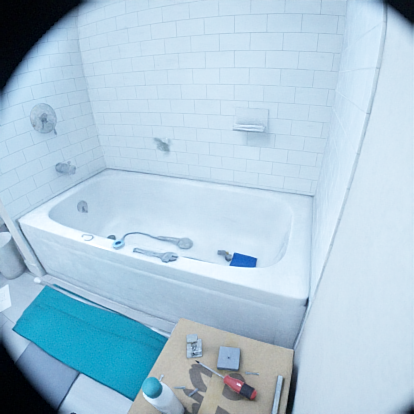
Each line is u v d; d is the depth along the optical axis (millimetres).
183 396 580
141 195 1618
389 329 197
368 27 412
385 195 274
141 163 1580
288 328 846
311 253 914
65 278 1266
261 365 655
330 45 919
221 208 1470
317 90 1036
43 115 1119
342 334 338
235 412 549
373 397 187
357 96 487
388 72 306
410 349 155
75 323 1049
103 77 1313
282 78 1054
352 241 393
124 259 927
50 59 1084
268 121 1183
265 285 783
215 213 1498
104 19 1112
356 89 506
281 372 637
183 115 1303
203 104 1235
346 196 491
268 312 823
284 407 557
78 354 914
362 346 250
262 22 947
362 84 446
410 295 176
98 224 1563
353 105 524
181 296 942
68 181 1401
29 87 1021
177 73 1183
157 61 1175
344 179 517
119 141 1536
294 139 1191
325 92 1030
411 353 152
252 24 963
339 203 531
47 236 1058
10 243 1214
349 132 536
